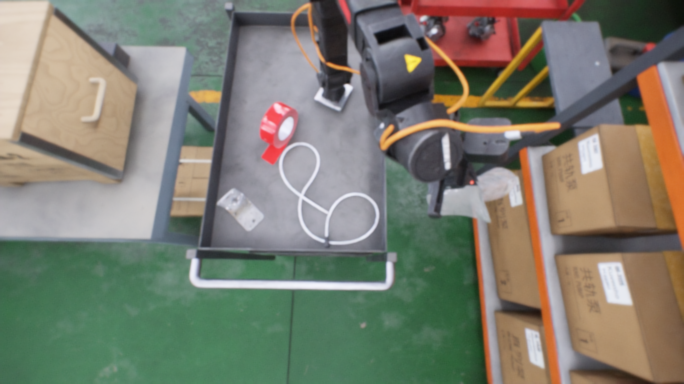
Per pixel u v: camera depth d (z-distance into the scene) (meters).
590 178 0.784
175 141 1.010
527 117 1.677
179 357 1.345
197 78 1.717
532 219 0.971
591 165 0.781
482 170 1.341
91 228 0.897
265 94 0.803
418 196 1.552
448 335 1.382
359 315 1.399
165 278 1.432
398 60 0.283
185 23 1.815
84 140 0.763
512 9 1.252
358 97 0.804
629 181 0.725
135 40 1.780
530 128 0.272
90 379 1.318
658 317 0.645
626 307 0.676
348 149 0.765
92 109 0.790
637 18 1.865
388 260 0.640
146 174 0.942
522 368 1.071
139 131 0.980
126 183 0.934
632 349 0.664
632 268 0.671
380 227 0.714
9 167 0.757
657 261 0.676
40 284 1.418
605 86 0.702
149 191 0.928
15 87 0.622
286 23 0.848
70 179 0.874
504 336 1.193
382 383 1.328
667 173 0.562
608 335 0.725
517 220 1.129
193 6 1.849
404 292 1.428
